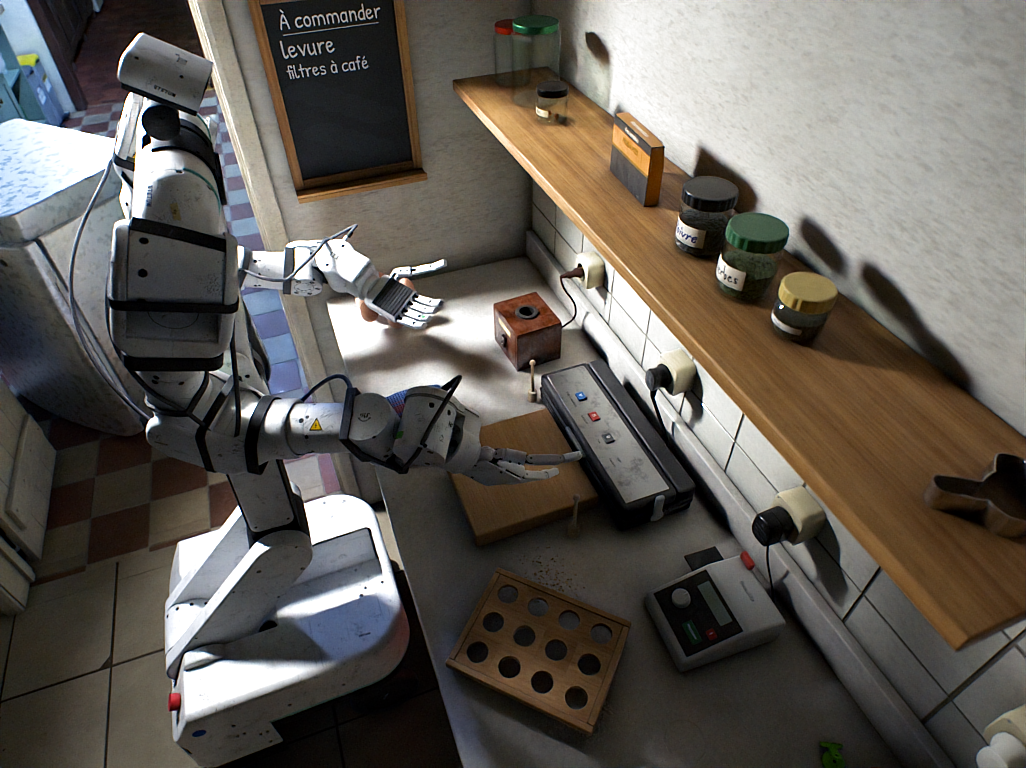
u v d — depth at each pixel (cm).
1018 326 60.0
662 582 108.5
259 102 135.1
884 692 87.6
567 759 89.3
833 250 79.0
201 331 83.6
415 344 154.6
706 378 114.0
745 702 94.3
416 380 145.5
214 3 120.1
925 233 66.7
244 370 107.3
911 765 85.8
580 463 125.6
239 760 163.2
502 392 142.2
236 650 154.5
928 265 67.3
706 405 116.3
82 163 214.9
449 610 105.6
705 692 95.4
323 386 187.8
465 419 96.5
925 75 62.2
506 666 98.8
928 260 67.2
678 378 115.7
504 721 93.0
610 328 145.8
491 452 97.5
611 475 115.6
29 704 182.4
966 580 51.1
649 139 91.1
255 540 143.1
